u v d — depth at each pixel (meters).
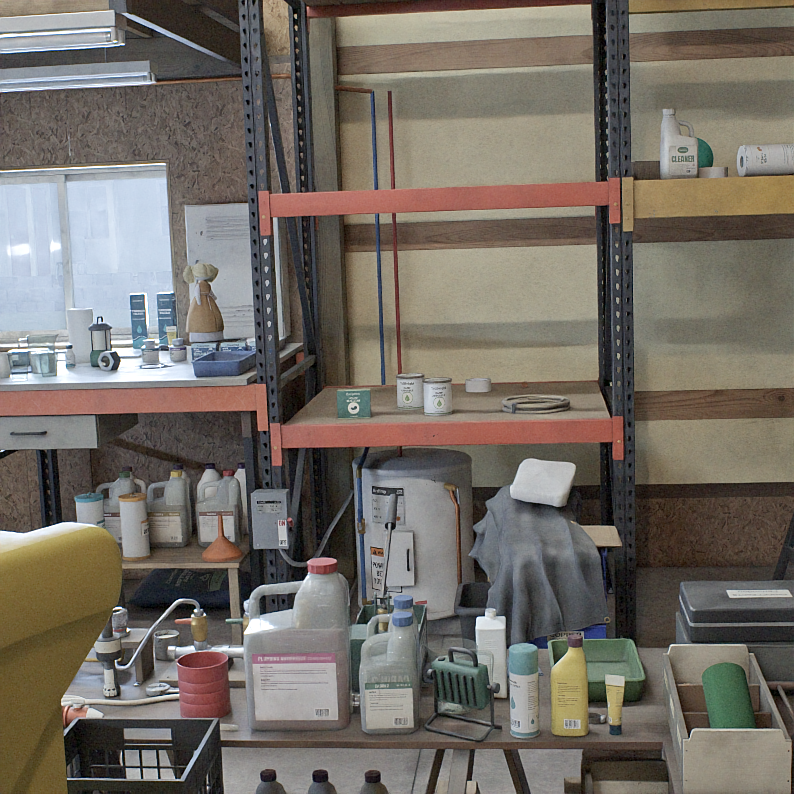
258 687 2.977
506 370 6.294
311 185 5.840
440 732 2.951
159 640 3.508
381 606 3.500
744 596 3.188
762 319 6.140
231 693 3.250
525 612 4.257
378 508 5.324
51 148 6.201
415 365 6.334
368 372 6.362
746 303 6.137
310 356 5.926
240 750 4.361
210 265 5.724
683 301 6.165
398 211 4.801
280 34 6.154
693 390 6.217
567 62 6.054
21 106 6.186
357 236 6.267
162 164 6.273
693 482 6.283
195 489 6.374
